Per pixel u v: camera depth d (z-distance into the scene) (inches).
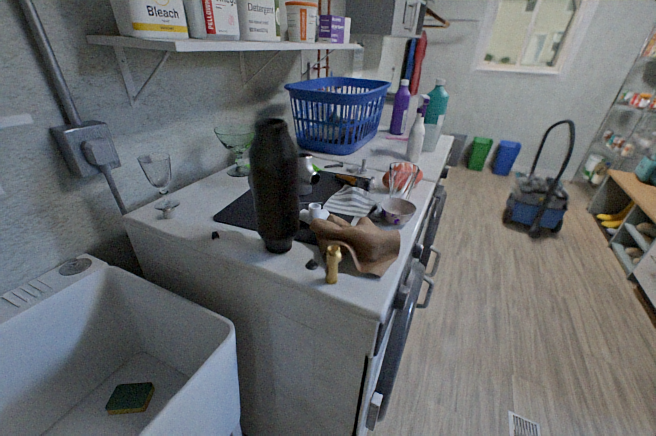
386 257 26.31
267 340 30.12
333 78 62.22
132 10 26.07
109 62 30.70
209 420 25.29
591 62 125.11
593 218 114.22
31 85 25.91
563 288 80.31
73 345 30.19
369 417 32.11
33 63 25.69
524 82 137.34
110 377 34.36
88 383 32.41
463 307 72.99
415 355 61.29
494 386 56.50
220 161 48.37
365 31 73.36
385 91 55.23
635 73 121.28
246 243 28.12
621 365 61.55
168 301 28.83
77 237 32.12
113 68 31.16
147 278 35.71
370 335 22.85
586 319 71.48
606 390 56.92
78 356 30.86
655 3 111.18
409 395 54.36
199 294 31.89
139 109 34.58
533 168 115.36
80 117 29.63
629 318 72.37
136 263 39.29
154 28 27.55
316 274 24.81
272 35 42.06
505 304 74.44
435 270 54.63
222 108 45.91
